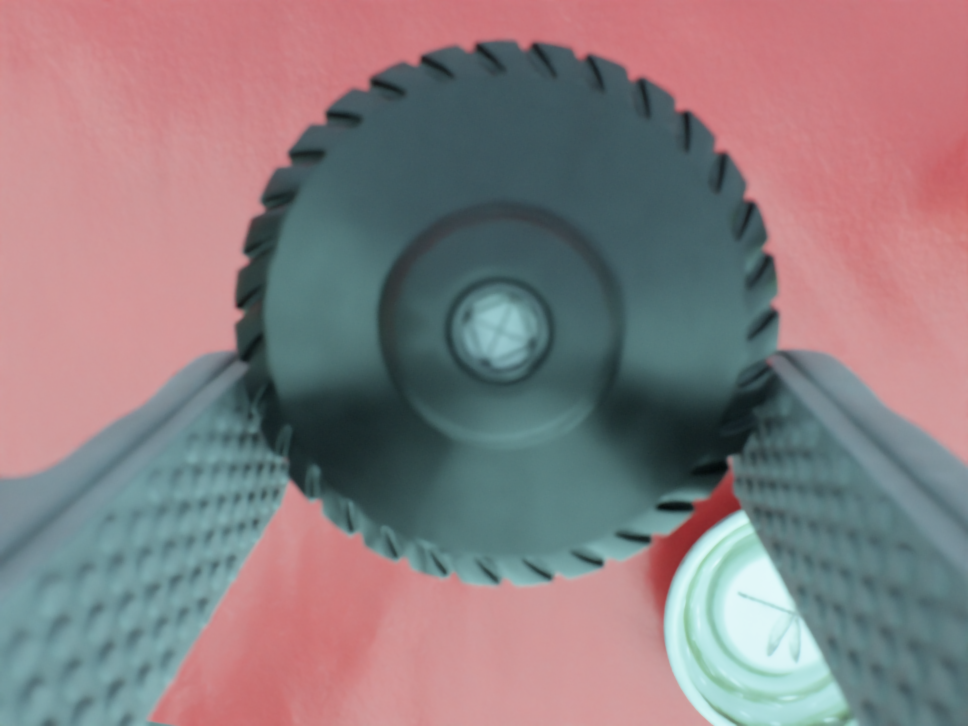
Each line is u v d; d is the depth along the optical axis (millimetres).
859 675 66
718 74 257
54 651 55
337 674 286
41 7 266
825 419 75
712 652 267
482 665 283
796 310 263
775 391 88
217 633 287
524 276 62
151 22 265
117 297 275
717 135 259
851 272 261
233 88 266
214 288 273
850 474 68
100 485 65
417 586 281
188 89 266
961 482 60
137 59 266
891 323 262
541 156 77
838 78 255
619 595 277
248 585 284
